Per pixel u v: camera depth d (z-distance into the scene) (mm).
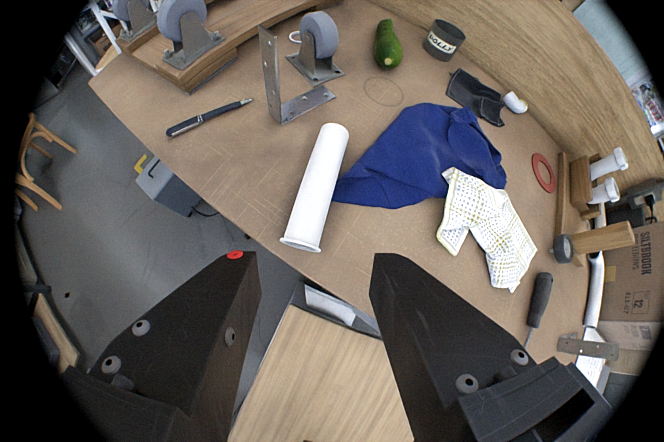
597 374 300
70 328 607
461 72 385
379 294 89
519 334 281
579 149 415
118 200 900
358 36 377
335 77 325
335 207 272
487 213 278
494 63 416
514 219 330
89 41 770
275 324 955
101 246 811
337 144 252
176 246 938
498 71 426
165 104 258
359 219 274
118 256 833
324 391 249
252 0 363
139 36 232
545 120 437
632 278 266
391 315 73
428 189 288
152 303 831
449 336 55
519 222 331
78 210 801
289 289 1014
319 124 298
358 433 236
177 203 838
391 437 241
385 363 275
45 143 769
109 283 779
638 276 251
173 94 264
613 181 283
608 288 327
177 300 57
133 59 257
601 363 313
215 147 259
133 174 958
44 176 733
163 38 261
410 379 53
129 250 860
